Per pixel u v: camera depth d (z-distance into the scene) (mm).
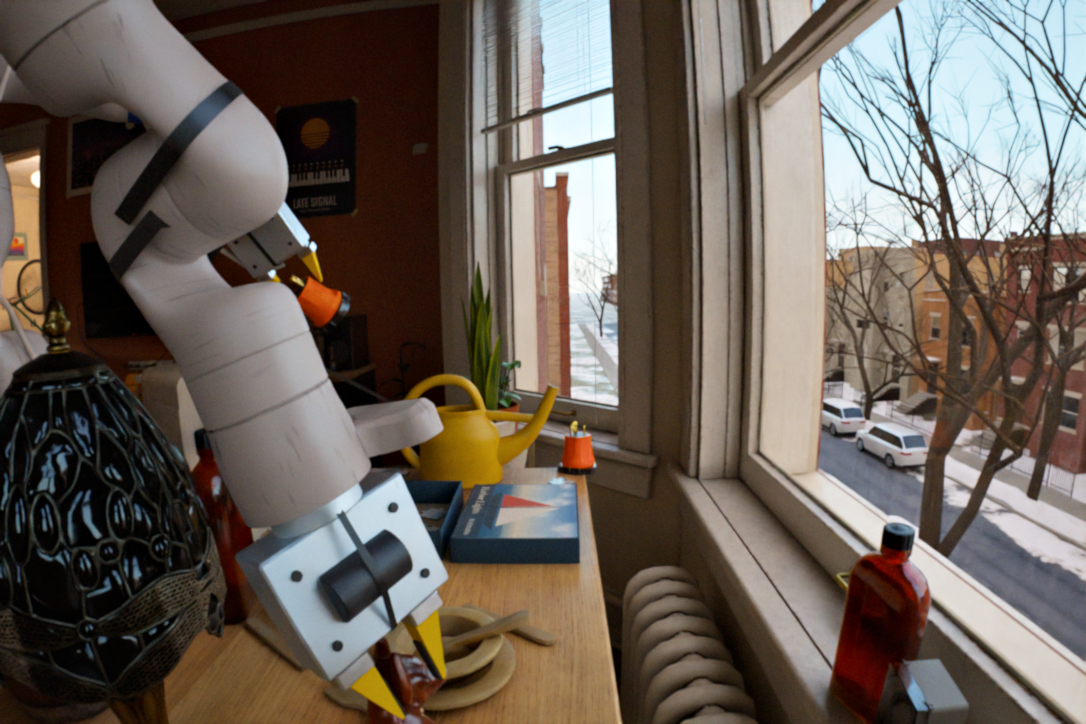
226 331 230
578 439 1045
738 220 1166
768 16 1059
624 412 1496
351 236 2710
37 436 211
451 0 1837
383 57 2582
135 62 179
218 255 2713
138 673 221
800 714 605
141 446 254
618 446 1526
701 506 1095
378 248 2720
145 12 183
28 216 5318
